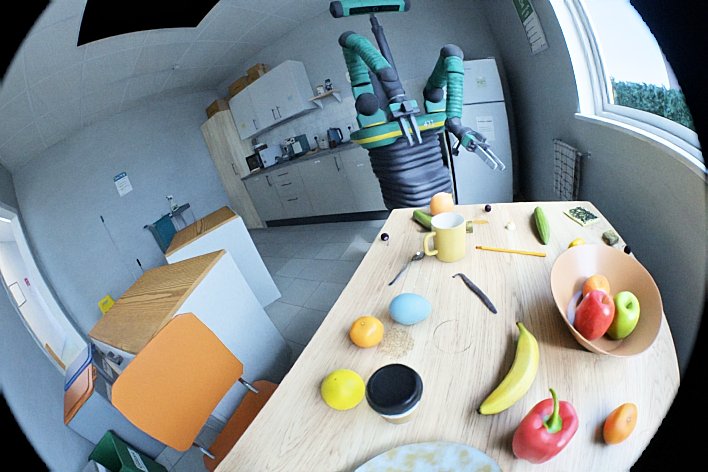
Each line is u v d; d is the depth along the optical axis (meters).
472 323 0.341
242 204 3.521
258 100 2.623
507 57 1.255
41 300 1.702
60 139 1.078
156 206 2.544
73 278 1.406
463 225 0.462
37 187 0.875
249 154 3.309
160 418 0.348
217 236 1.462
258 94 2.570
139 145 2.215
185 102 2.747
